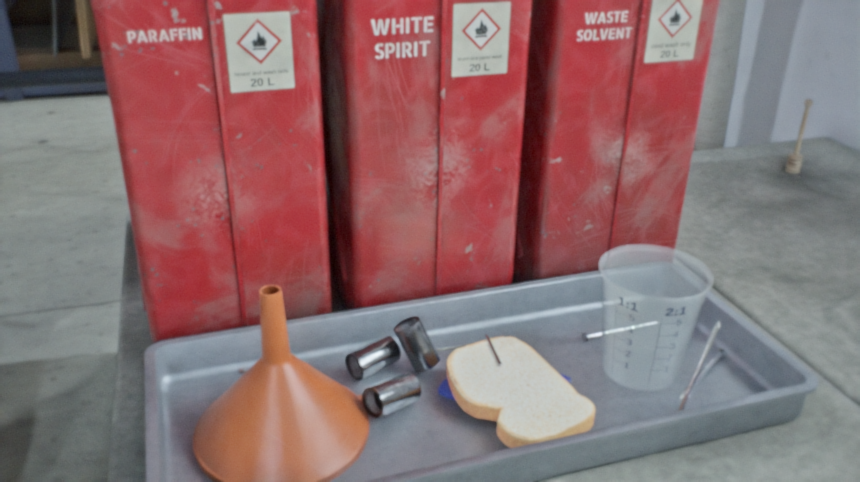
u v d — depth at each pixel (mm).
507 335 777
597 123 748
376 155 694
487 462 569
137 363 736
